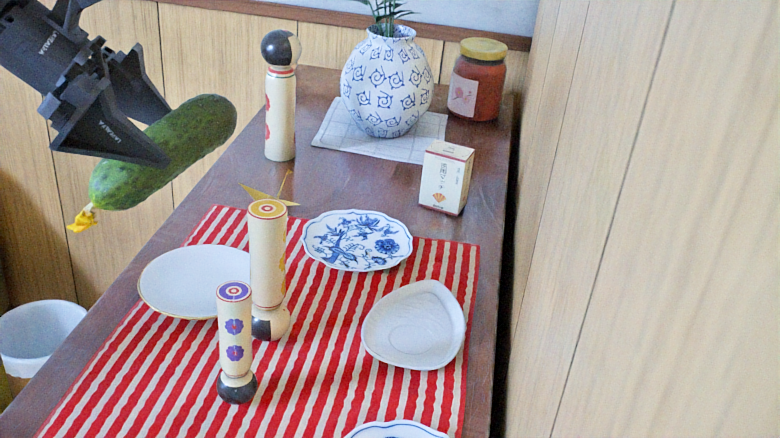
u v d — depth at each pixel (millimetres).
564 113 692
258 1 1563
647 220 309
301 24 1582
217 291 671
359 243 993
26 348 1906
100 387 744
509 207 1347
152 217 1914
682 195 264
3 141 1872
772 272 178
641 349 286
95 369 764
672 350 247
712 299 217
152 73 1702
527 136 1166
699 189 246
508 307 987
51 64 547
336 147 1253
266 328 794
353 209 1045
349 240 997
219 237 993
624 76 415
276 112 1151
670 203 278
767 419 168
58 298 2121
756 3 220
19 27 536
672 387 240
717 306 212
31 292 2128
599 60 521
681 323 242
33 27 540
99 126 551
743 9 230
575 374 417
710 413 203
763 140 197
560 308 516
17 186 1938
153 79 1710
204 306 852
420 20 1534
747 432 178
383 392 772
